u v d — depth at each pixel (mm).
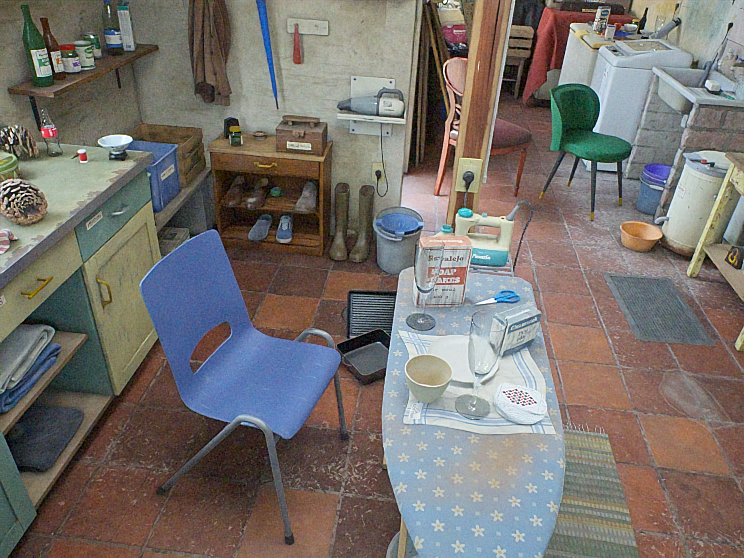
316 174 3131
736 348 2869
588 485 2123
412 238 3180
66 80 2416
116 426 2250
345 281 3206
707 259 3637
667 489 2132
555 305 3113
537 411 1188
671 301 3199
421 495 1021
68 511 1931
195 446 2186
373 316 2794
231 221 3575
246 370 1949
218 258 1908
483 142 1860
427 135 5384
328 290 3122
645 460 2242
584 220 4021
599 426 2381
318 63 3097
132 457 2129
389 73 3085
